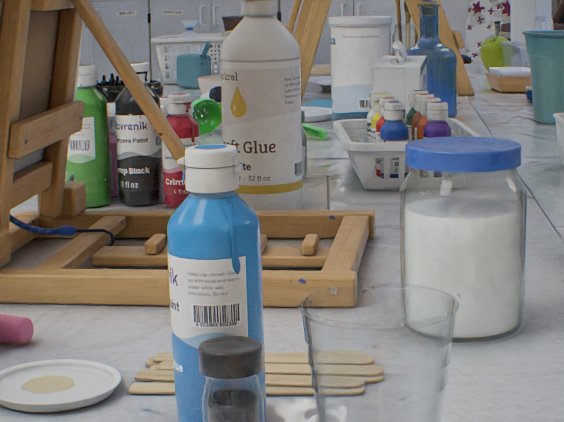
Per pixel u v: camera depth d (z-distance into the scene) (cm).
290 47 129.4
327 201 128.0
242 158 130.7
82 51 655.1
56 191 117.3
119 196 141.1
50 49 112.9
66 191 119.9
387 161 145.1
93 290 97.4
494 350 84.8
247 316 68.3
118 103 138.0
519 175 157.9
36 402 74.2
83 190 122.9
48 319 93.9
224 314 67.6
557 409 72.9
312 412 73.4
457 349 85.2
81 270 98.8
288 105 130.3
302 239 121.1
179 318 68.4
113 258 109.1
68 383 77.7
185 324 68.2
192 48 294.5
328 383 77.1
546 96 208.8
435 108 146.4
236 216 67.3
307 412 73.4
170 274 68.6
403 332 89.5
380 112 152.7
